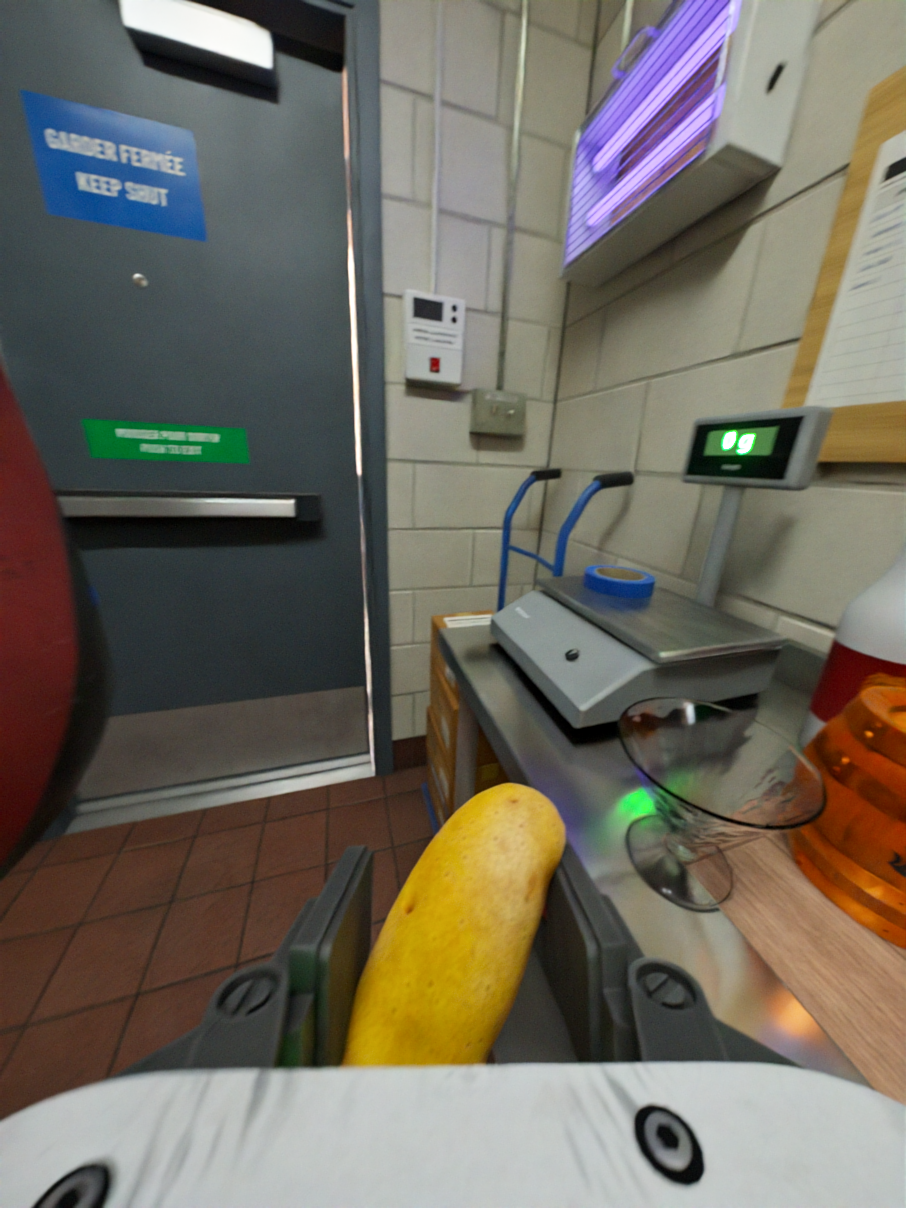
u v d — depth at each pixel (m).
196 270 0.884
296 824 1.242
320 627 1.269
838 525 0.523
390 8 0.782
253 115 0.825
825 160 0.506
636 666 0.428
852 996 0.220
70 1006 0.798
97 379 0.894
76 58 0.723
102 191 0.794
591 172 0.846
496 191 0.950
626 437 0.901
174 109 0.786
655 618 0.512
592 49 0.912
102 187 0.792
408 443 1.090
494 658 0.602
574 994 0.079
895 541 0.468
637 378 0.856
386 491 1.105
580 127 0.802
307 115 0.851
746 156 0.537
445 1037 0.075
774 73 0.498
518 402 1.106
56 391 0.879
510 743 0.418
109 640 1.088
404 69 0.822
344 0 0.750
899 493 0.463
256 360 0.977
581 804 0.345
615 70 0.664
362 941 0.095
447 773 1.055
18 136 0.734
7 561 0.096
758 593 0.633
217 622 1.163
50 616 0.104
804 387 0.539
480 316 1.036
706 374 0.697
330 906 0.081
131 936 0.925
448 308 0.972
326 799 1.341
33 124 0.734
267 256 0.914
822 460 0.525
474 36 0.838
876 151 0.447
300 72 0.824
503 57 0.865
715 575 0.590
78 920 0.950
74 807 1.202
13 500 0.102
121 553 1.027
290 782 1.397
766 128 0.526
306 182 0.890
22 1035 0.754
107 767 1.206
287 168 0.872
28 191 0.762
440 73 0.829
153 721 1.202
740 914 0.261
